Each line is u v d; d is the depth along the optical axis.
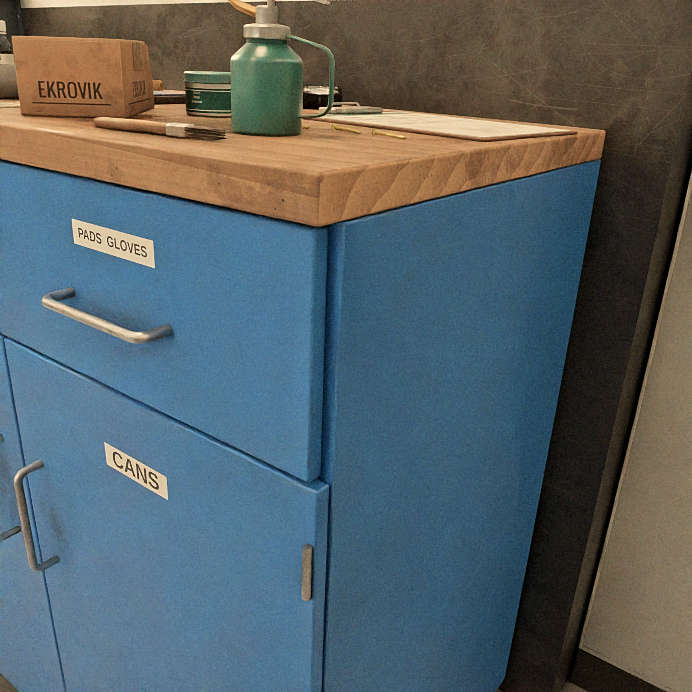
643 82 0.922
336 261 0.526
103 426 0.777
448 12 1.056
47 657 1.122
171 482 0.725
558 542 1.222
